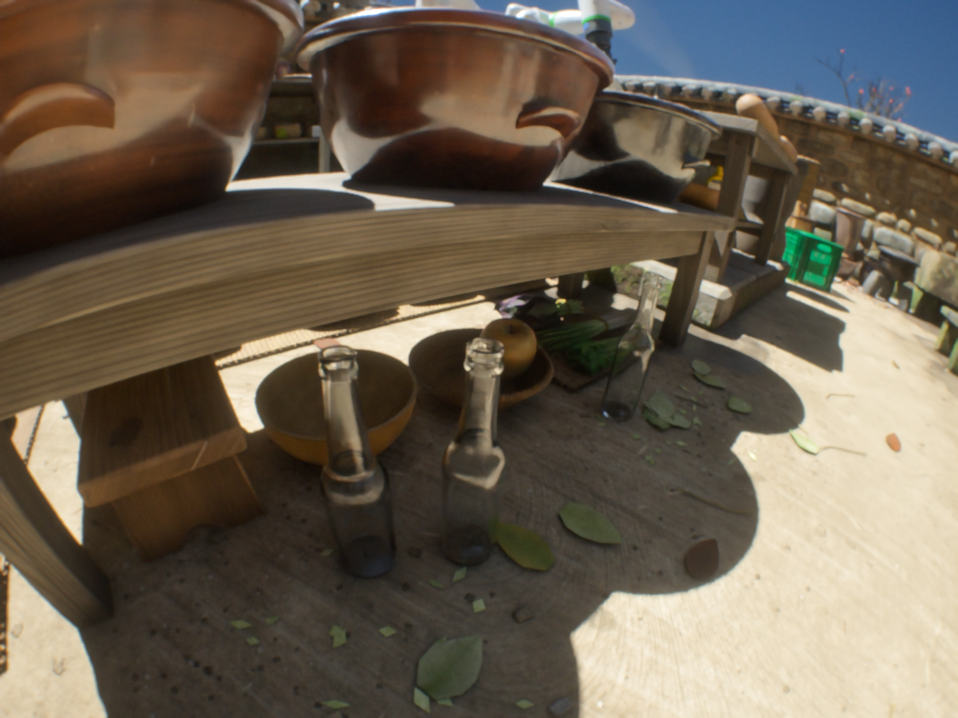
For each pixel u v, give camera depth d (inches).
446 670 10.77
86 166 5.91
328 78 13.48
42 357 6.14
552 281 48.53
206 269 7.66
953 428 26.20
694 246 30.31
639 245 23.68
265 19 8.28
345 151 16.08
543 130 15.09
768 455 22.35
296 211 9.38
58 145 4.94
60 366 6.61
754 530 16.87
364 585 13.47
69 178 5.73
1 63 2.57
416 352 25.16
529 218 14.06
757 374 32.72
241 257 8.15
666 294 43.56
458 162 15.22
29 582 6.09
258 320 10.55
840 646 10.33
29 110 3.60
